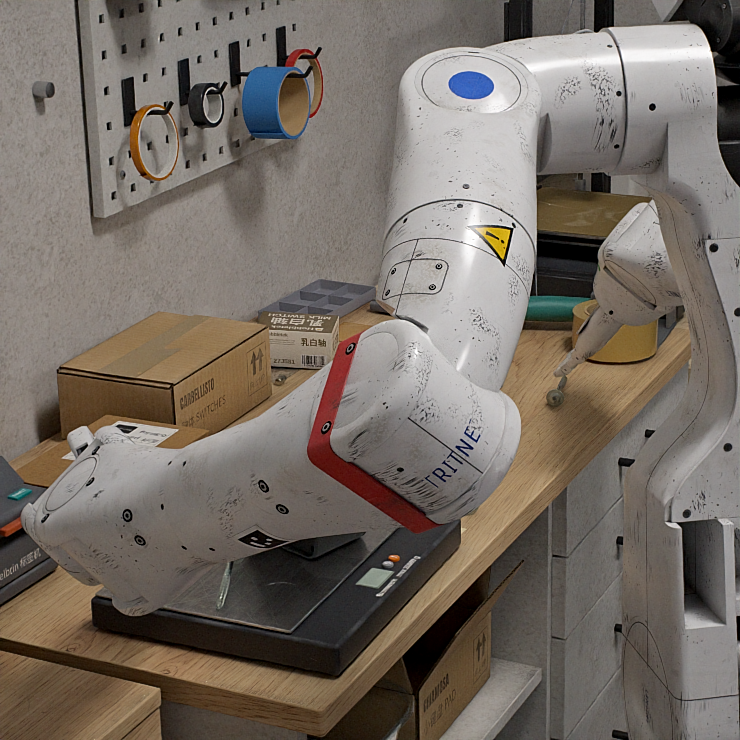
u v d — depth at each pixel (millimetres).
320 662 1573
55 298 2107
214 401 2083
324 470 1064
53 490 1295
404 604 1701
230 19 2370
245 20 2362
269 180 2514
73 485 1273
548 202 2872
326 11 2598
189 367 2045
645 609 1401
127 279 2234
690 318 1385
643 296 1863
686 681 1335
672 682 1346
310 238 2643
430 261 1092
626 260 1814
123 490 1223
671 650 1342
